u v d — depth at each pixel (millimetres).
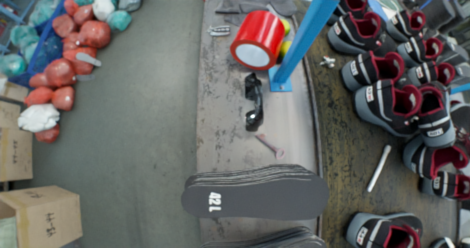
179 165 1065
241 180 271
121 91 1176
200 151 351
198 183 267
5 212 482
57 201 743
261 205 250
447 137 191
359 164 344
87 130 1105
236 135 359
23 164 905
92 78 1194
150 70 1212
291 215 246
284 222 319
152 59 1234
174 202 1011
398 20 359
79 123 1116
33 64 925
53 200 714
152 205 1001
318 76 391
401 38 406
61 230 708
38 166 1011
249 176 290
